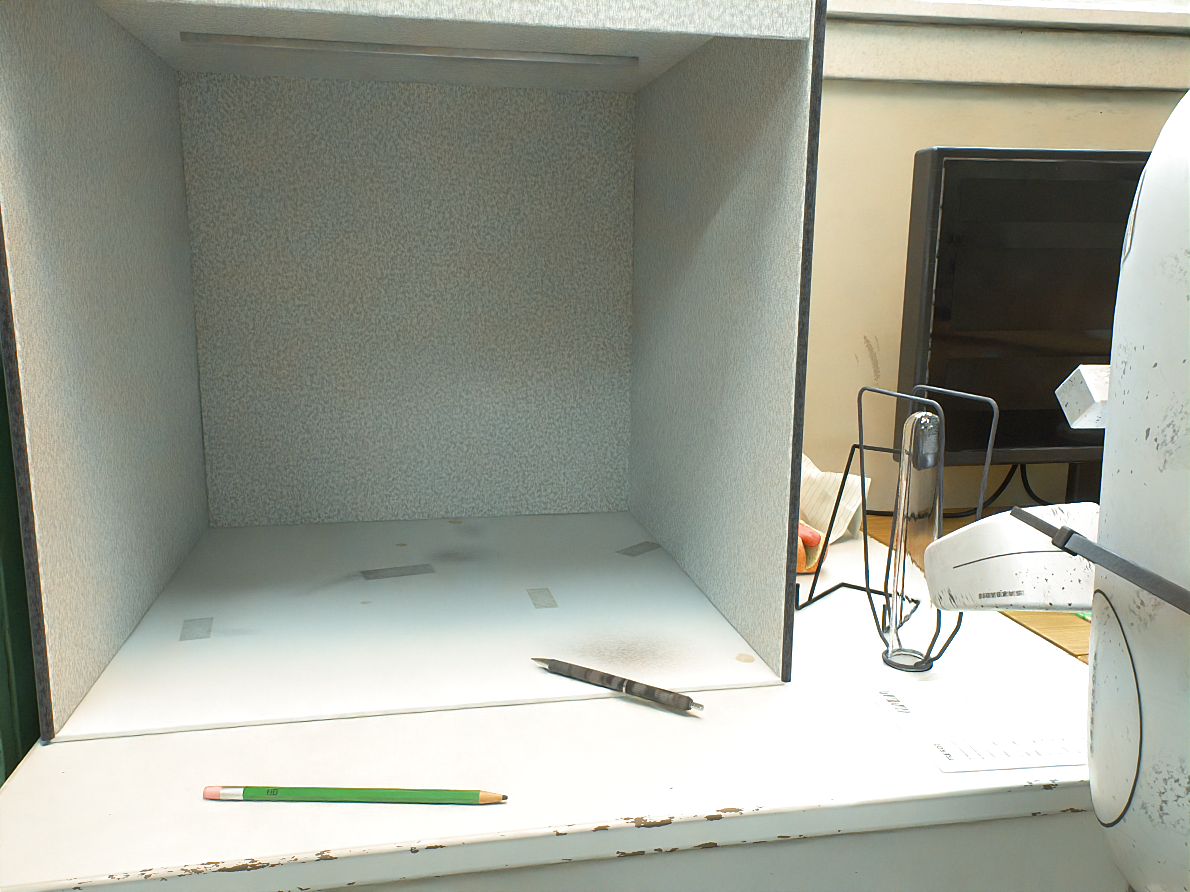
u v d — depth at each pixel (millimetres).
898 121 1203
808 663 766
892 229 1228
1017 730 661
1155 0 1310
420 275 1101
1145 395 215
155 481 884
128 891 502
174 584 920
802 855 599
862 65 1168
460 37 841
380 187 1076
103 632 728
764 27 633
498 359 1135
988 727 664
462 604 872
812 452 1265
